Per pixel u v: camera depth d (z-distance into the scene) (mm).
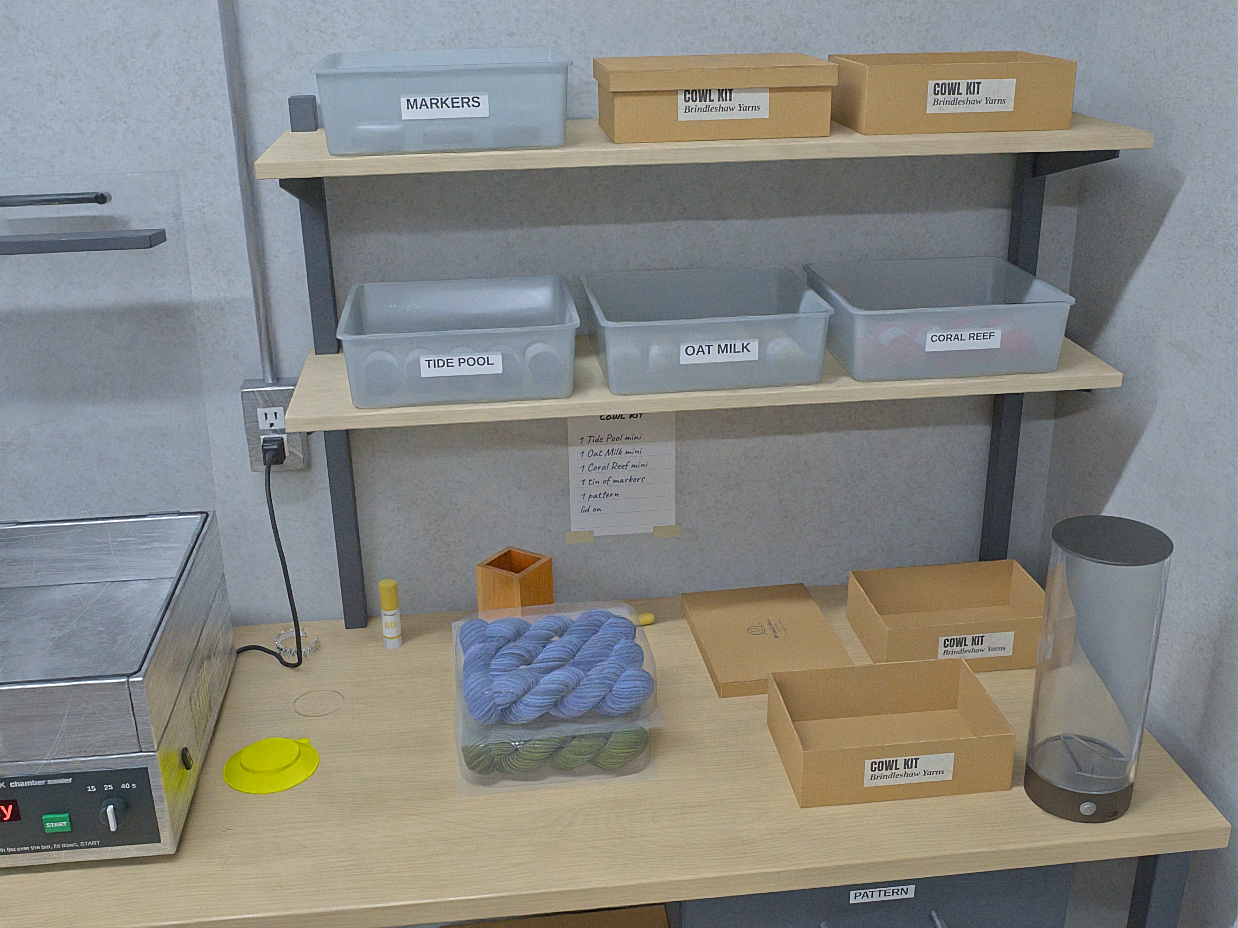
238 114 1572
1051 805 1397
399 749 1543
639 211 1694
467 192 1659
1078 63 1687
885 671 1565
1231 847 1473
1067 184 1746
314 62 1580
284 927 1286
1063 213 1760
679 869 1332
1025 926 1413
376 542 1825
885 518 1903
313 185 1591
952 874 1359
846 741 1536
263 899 1299
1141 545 1303
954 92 1433
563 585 1884
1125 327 1650
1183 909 1587
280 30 1562
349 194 1643
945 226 1748
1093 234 1720
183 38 1553
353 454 1773
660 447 1818
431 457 1787
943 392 1523
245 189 1606
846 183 1711
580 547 1864
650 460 1824
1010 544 1943
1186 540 1534
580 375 1568
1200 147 1453
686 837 1380
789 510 1880
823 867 1335
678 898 1328
